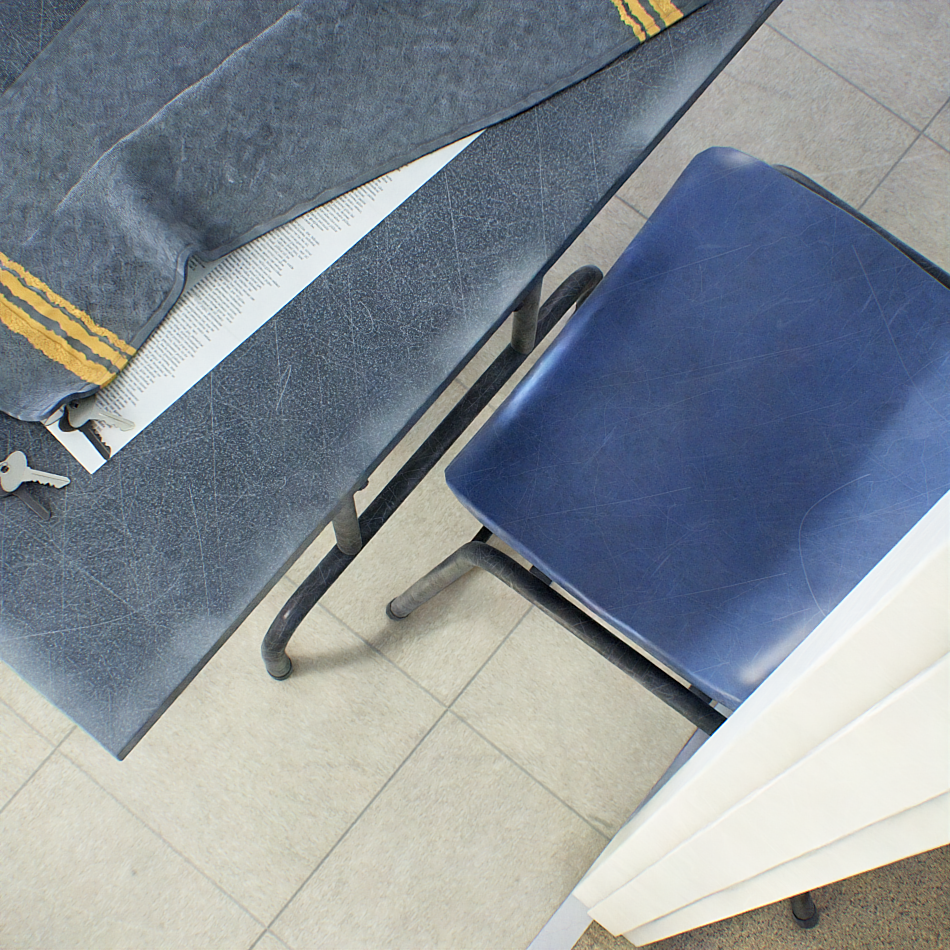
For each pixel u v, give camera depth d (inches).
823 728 27.69
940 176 84.18
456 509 79.20
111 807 75.28
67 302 50.00
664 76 52.83
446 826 75.26
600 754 76.21
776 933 74.21
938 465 61.53
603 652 60.14
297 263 50.95
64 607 48.02
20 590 48.13
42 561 48.37
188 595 48.16
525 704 76.78
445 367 50.13
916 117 85.04
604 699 76.89
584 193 51.71
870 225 64.51
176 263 49.79
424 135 51.98
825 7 86.66
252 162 51.63
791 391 62.47
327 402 49.78
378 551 78.61
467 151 52.04
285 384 49.92
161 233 49.69
